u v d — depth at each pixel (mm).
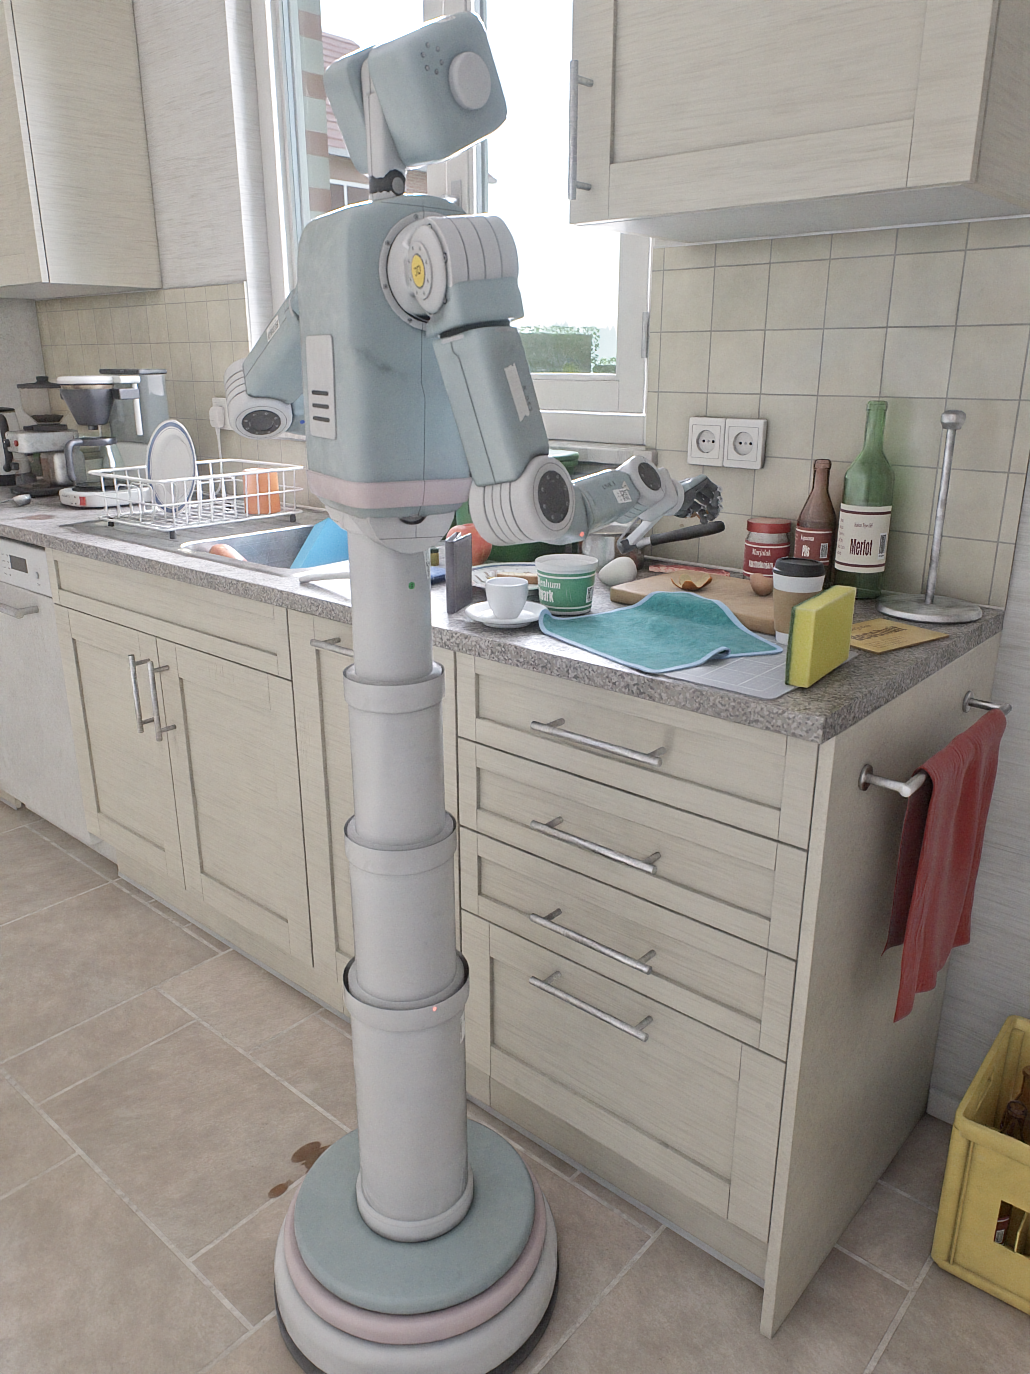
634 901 1335
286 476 2546
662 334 1745
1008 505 1443
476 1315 1263
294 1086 1834
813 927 1156
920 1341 1355
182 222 2593
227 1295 1425
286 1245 1358
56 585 2271
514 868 1477
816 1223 1405
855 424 1560
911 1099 1674
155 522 2199
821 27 1162
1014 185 1194
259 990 2113
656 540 1722
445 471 1027
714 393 1706
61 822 2601
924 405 1486
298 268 1045
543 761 1385
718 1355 1337
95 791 2407
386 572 1078
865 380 1534
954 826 1290
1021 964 1599
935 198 1209
